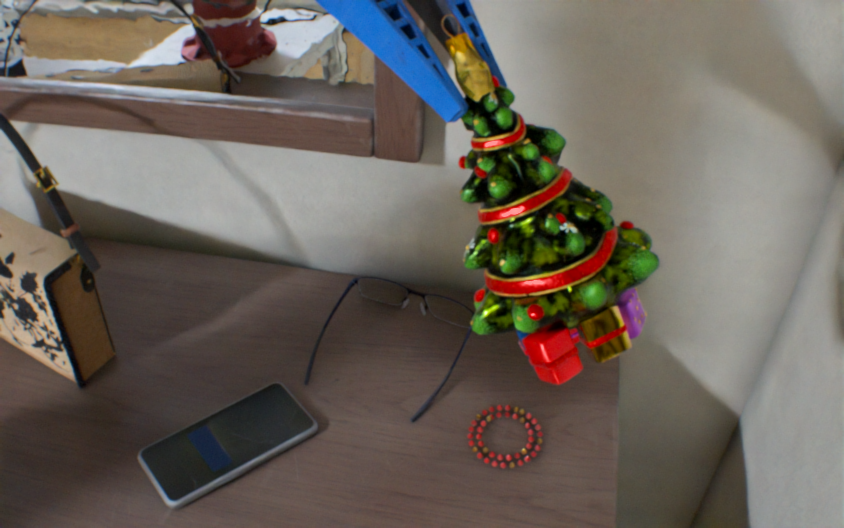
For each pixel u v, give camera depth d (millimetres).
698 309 877
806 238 795
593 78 731
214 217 911
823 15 650
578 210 349
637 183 792
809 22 657
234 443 713
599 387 795
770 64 689
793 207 776
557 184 351
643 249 350
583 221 348
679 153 763
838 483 636
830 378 695
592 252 348
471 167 370
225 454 703
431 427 750
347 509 679
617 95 737
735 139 742
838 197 732
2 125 654
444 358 818
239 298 873
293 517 670
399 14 351
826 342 718
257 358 807
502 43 725
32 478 680
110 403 753
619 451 1046
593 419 763
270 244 922
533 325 344
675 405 976
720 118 732
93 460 701
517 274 354
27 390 758
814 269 778
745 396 948
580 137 772
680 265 845
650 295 877
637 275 350
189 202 903
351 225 886
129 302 861
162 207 915
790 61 683
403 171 831
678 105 732
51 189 675
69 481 681
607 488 703
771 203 778
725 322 882
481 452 730
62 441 714
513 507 686
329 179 852
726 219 799
